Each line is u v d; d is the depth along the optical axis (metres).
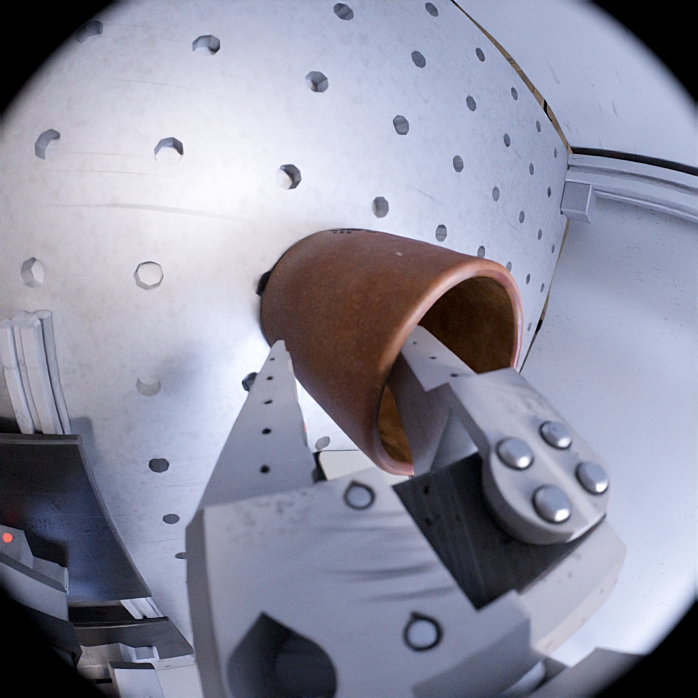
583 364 0.296
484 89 0.146
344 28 0.088
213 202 0.103
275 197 0.116
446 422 0.055
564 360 0.316
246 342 0.137
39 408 0.071
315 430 0.188
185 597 0.186
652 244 0.209
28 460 0.067
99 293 0.089
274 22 0.073
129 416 0.114
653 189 0.168
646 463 0.211
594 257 0.274
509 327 0.106
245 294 0.128
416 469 0.074
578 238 0.291
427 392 0.064
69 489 0.082
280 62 0.086
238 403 0.148
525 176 0.208
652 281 0.214
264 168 0.107
